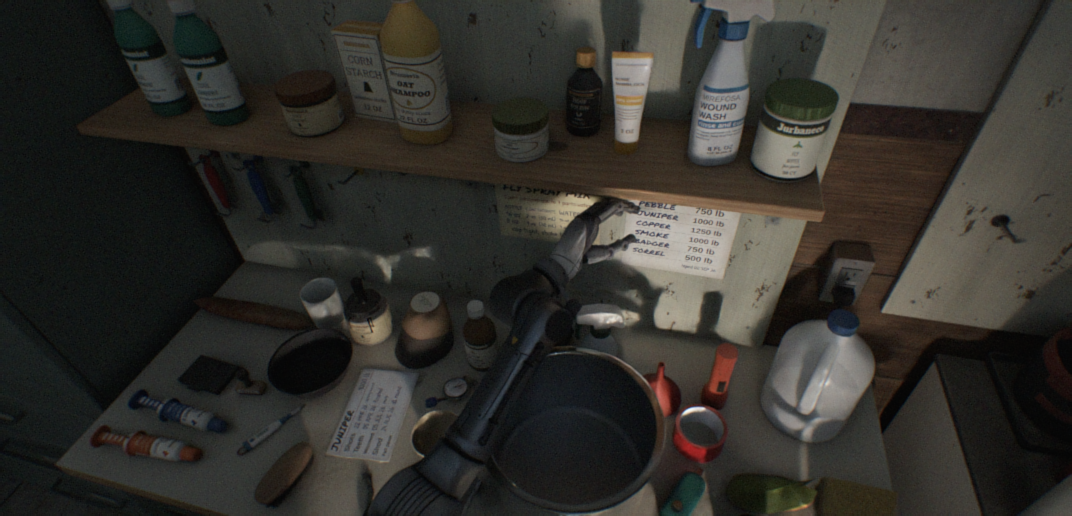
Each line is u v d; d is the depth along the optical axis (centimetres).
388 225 127.3
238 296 141.9
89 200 113.0
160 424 115.3
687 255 110.1
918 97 82.0
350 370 123.1
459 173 84.4
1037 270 92.8
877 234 98.5
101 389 121.3
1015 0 71.4
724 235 104.7
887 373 119.7
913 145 86.8
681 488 97.3
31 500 199.1
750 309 115.2
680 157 83.4
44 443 153.0
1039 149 80.4
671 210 104.1
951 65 78.1
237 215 139.5
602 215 93.0
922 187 90.8
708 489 99.7
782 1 76.7
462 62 95.5
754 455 104.0
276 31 101.2
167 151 128.7
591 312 100.8
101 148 113.9
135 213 123.1
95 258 115.9
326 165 120.0
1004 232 90.0
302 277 146.0
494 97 98.3
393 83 83.7
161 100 98.9
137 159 121.8
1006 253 92.3
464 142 89.7
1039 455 90.4
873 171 91.2
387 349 126.9
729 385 115.4
